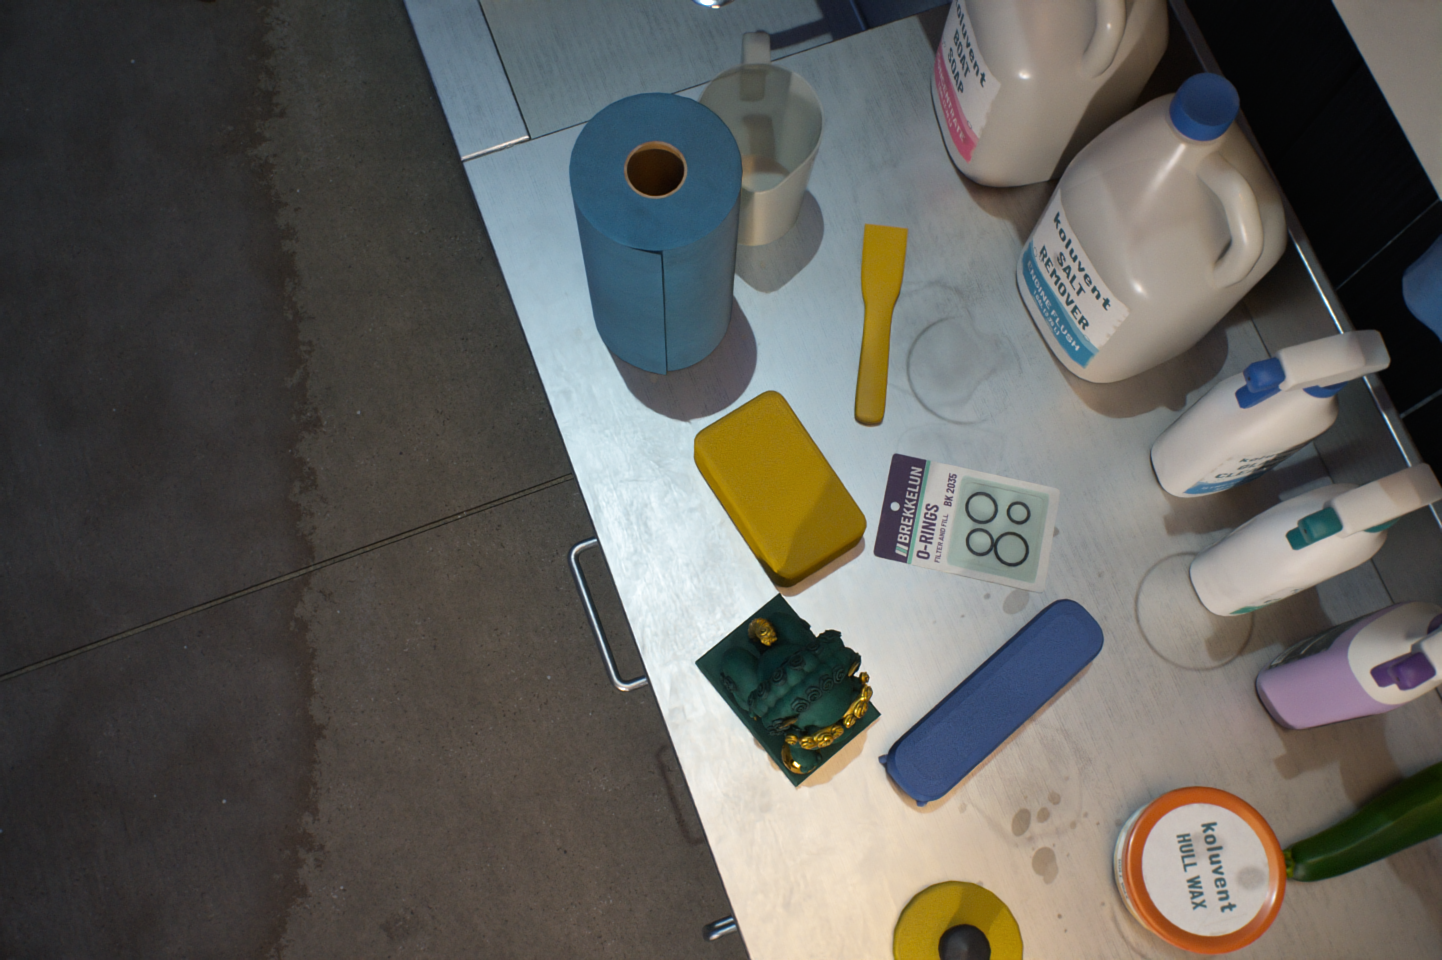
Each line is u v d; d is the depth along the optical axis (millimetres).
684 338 1211
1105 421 1281
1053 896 1173
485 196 1325
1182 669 1224
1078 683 1219
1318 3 1347
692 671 1215
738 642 1204
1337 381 1029
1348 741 1211
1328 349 1004
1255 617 1237
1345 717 1102
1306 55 1393
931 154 1346
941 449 1271
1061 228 1163
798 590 1235
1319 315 1198
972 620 1231
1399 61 1004
